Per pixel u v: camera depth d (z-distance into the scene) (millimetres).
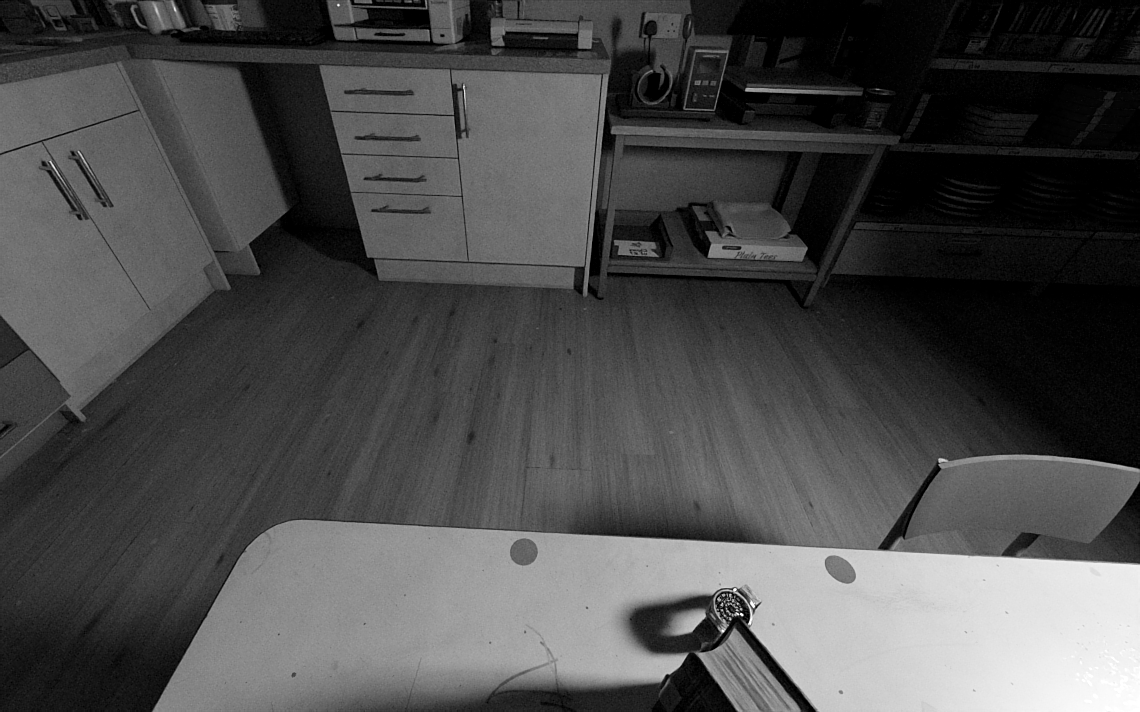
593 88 1509
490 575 501
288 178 2302
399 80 1520
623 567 512
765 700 293
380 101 1563
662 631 463
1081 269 2008
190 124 1682
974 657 451
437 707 411
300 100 2106
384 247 1919
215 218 1869
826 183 2103
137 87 1569
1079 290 2136
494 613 472
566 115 1565
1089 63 1582
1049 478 664
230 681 422
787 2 1516
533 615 471
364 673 429
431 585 492
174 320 1800
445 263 2028
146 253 1592
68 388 1417
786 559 523
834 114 1531
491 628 461
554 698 418
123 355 1593
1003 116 1721
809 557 525
